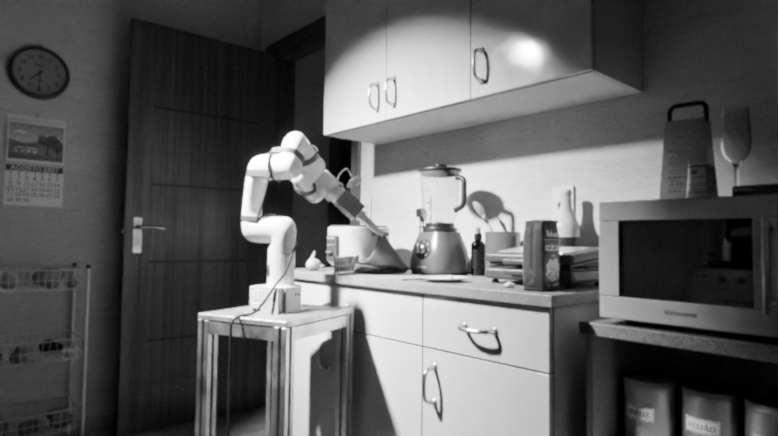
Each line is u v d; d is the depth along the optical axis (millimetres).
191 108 2864
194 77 2879
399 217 2331
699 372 1406
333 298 1807
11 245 2474
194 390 2831
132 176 2665
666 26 1520
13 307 2473
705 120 1186
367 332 1665
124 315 2623
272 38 3254
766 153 1328
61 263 2606
